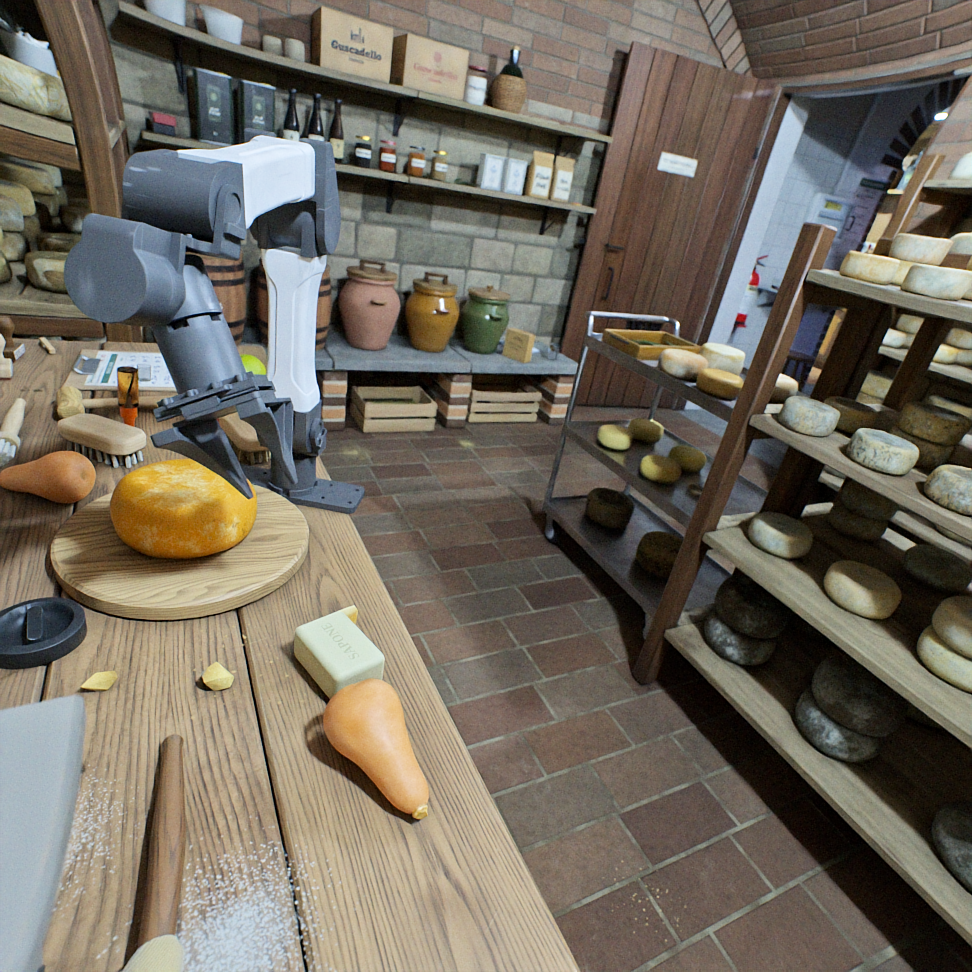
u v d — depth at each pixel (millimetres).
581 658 1954
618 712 1779
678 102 3395
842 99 4106
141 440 884
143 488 677
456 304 3282
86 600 621
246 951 393
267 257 710
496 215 3453
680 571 1702
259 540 741
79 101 1177
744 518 1730
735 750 1726
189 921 402
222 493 695
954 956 1372
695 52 3490
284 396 784
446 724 576
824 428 1365
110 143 1222
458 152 3194
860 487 1700
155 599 622
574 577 2351
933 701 1163
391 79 2825
